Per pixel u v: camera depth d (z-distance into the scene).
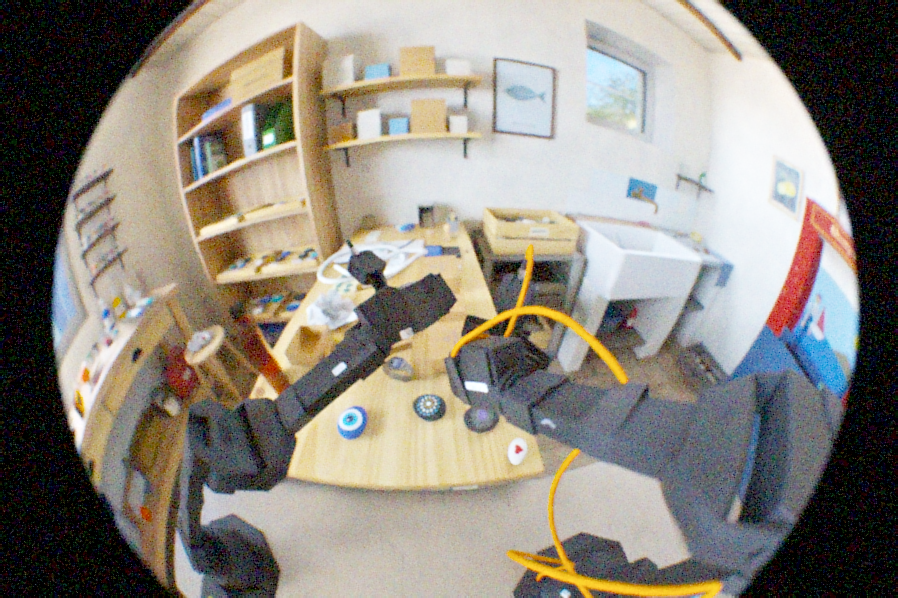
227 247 1.169
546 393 0.158
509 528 0.300
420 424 0.404
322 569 0.210
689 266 0.979
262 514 0.261
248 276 1.078
